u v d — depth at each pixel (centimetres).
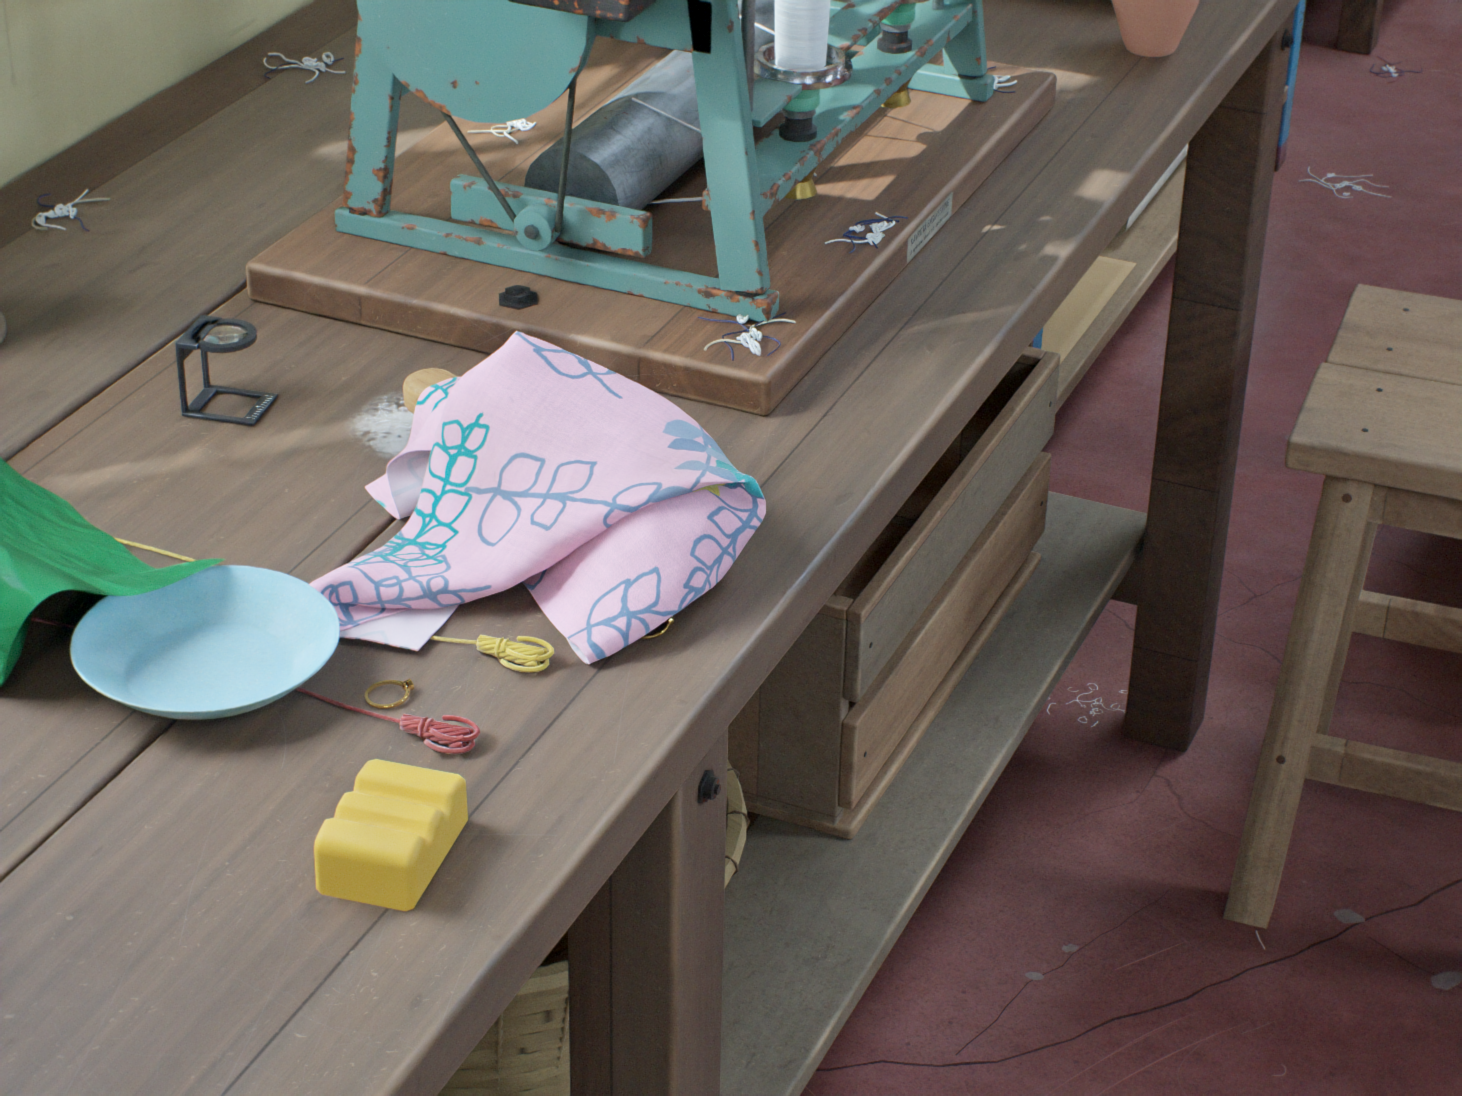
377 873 111.3
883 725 206.0
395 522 137.7
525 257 155.9
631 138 158.3
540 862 114.7
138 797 118.0
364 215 159.3
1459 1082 214.0
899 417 147.8
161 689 124.2
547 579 131.8
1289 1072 214.6
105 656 125.4
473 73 149.9
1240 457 297.2
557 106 177.2
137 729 122.3
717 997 142.1
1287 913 231.3
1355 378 215.5
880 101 164.0
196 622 128.7
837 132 158.5
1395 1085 213.6
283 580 129.0
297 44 192.1
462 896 112.7
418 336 154.4
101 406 147.4
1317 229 347.1
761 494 131.9
